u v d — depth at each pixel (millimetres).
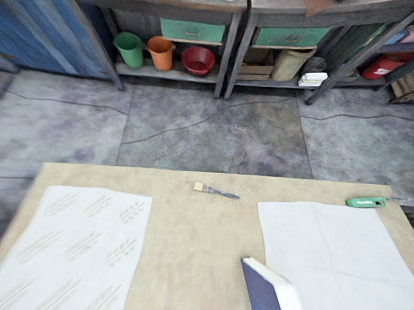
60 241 584
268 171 1572
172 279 561
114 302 534
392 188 1579
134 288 548
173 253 586
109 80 1843
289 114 1831
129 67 1684
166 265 573
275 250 608
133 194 650
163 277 561
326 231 644
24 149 1520
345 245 632
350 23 1189
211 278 567
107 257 572
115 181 667
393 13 1169
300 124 1791
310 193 695
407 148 1733
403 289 601
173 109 1773
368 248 634
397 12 1167
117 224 609
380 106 1912
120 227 606
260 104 1862
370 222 667
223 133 1699
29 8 1292
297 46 1303
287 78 1693
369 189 716
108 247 583
